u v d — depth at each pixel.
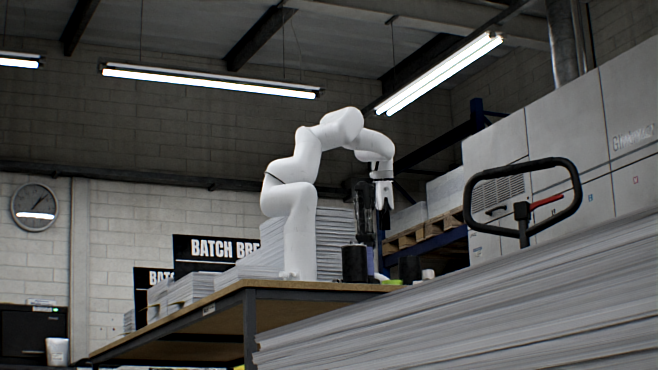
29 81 8.195
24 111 8.115
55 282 7.894
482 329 0.365
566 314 0.324
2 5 7.657
